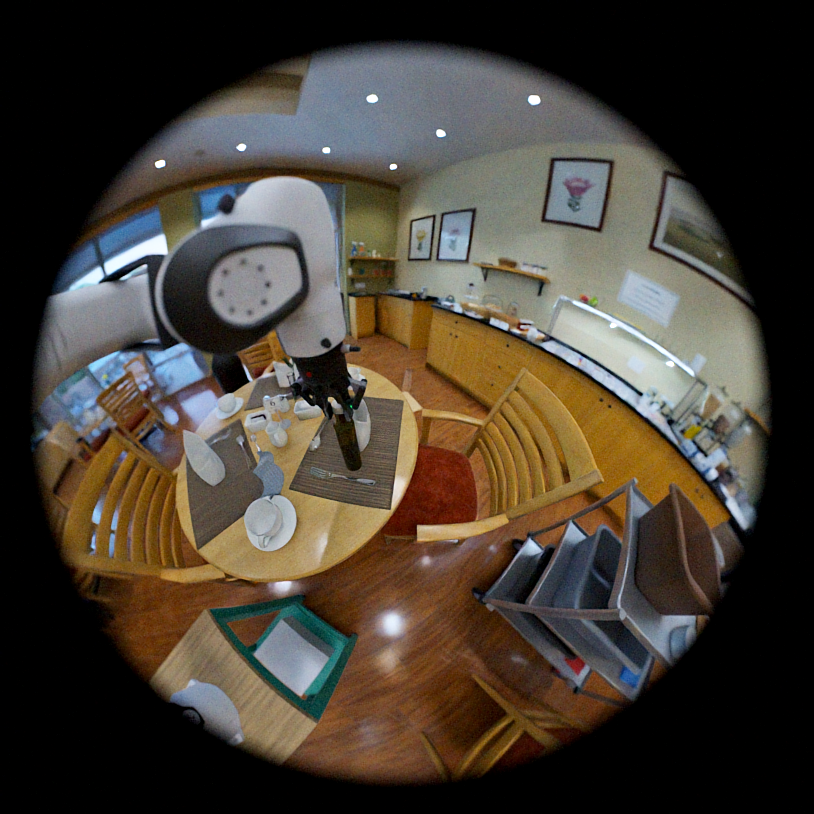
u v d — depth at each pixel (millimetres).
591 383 869
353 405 300
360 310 2875
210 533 264
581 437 312
